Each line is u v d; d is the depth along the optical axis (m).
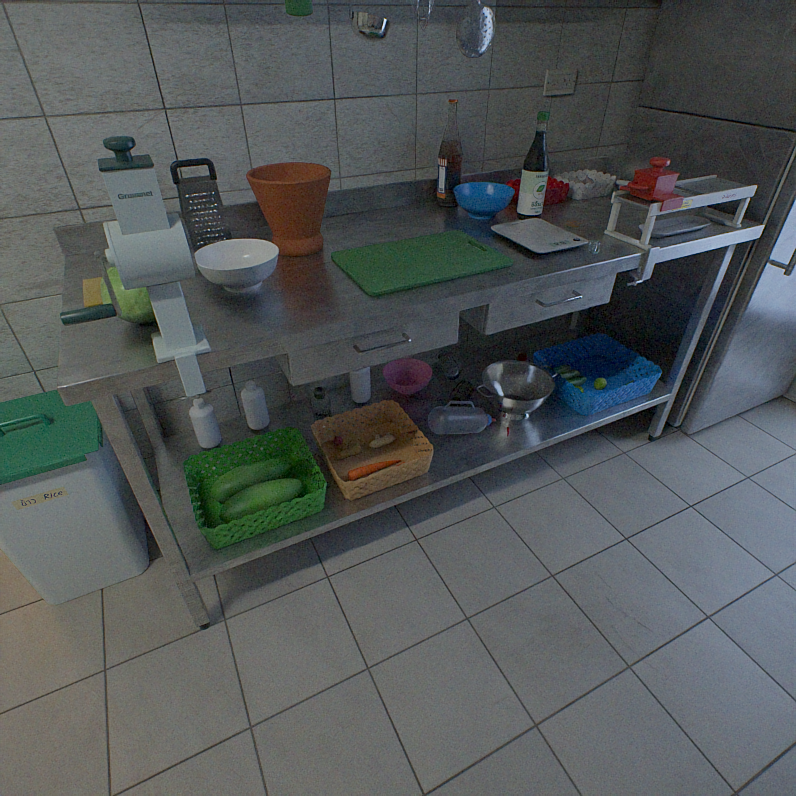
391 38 1.355
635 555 1.579
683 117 1.648
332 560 1.563
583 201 1.654
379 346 1.111
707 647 1.348
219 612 1.426
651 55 1.686
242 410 1.775
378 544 1.610
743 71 1.459
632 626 1.395
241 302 1.068
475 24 1.141
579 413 1.755
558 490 1.794
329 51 1.306
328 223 1.476
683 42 1.584
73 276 1.174
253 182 1.155
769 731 1.190
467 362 2.013
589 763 1.139
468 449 1.609
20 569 1.327
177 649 1.343
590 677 1.287
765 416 2.128
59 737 1.179
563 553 1.584
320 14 1.255
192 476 1.456
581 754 1.153
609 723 1.203
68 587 1.423
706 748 1.163
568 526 1.668
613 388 1.866
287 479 1.399
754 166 1.501
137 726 1.197
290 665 1.310
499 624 1.399
